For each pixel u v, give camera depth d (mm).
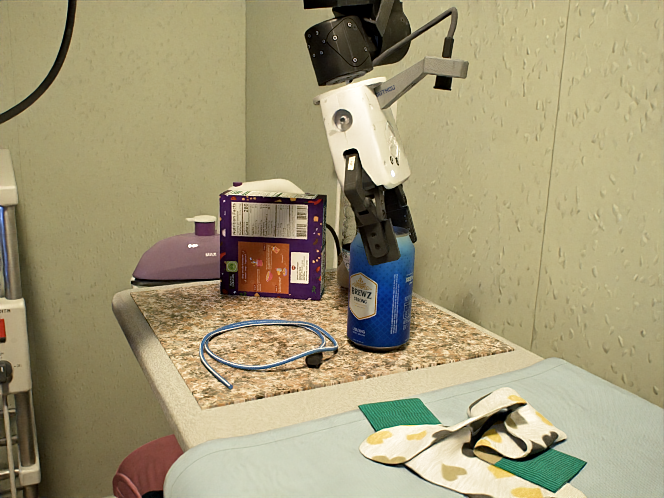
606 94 674
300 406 550
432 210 966
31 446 1007
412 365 635
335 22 601
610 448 497
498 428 502
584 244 715
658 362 644
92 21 1460
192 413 533
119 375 1673
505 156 817
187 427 515
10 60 1406
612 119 670
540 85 755
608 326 695
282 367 620
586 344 724
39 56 1429
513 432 487
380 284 639
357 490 434
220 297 821
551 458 475
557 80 731
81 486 1694
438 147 941
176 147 1607
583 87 700
